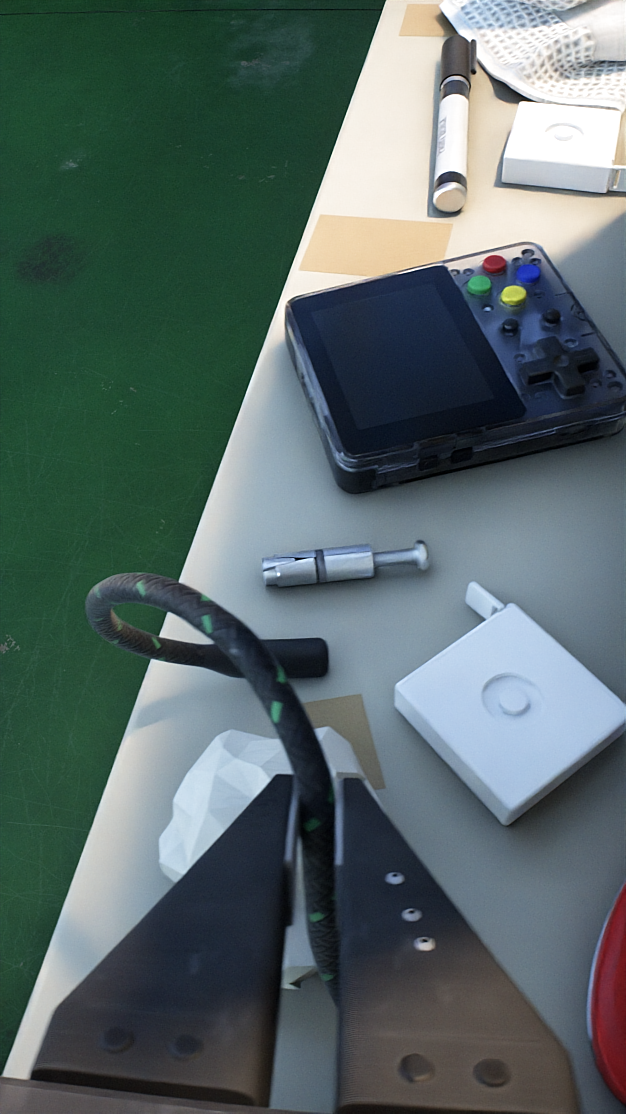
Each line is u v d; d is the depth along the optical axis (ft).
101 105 6.993
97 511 4.679
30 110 7.130
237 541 1.156
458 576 1.074
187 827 0.833
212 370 5.134
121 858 0.949
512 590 1.052
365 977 0.460
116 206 6.198
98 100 7.043
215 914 0.514
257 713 1.016
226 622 0.655
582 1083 0.761
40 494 4.813
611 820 0.888
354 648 1.043
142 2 7.896
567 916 0.845
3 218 6.341
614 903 0.837
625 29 1.526
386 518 1.139
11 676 4.196
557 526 1.091
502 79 1.602
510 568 1.069
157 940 0.496
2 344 5.570
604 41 1.541
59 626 4.310
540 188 1.456
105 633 0.891
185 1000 0.452
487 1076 0.391
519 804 0.865
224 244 5.765
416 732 0.974
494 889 0.871
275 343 1.353
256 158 6.243
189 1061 0.417
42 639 4.284
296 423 1.255
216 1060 0.416
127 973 0.473
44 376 5.341
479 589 1.008
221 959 0.479
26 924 3.543
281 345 1.349
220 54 7.141
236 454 1.241
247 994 0.454
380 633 1.048
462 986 0.448
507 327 1.180
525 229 1.405
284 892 0.548
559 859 0.876
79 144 6.725
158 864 0.939
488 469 1.156
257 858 0.562
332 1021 0.829
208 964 0.476
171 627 1.099
